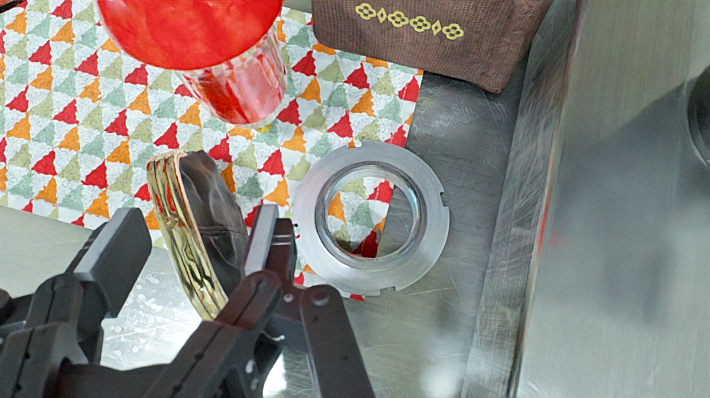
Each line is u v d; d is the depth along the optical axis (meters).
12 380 0.108
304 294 0.134
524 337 0.176
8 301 0.136
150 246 0.185
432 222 0.281
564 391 0.171
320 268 0.275
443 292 0.287
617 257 0.182
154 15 0.144
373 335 0.282
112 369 0.118
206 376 0.108
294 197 0.298
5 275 0.293
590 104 0.196
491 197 0.301
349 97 0.313
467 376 0.262
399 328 0.283
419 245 0.277
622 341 0.175
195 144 0.307
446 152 0.308
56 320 0.129
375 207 0.296
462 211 0.299
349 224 0.294
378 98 0.313
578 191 0.188
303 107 0.312
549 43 0.267
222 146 0.306
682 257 0.181
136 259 0.174
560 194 0.188
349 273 0.274
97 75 0.319
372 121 0.309
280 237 0.163
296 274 0.287
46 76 0.320
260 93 0.216
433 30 0.274
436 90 0.318
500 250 0.261
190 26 0.148
